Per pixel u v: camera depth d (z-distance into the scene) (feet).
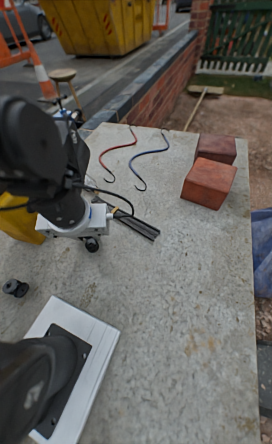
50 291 0.989
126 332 0.849
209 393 0.707
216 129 5.602
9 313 0.930
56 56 14.199
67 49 12.618
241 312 0.875
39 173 0.419
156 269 1.033
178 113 6.435
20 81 10.263
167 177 1.536
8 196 0.876
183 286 0.966
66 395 0.682
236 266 1.018
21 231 1.000
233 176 1.186
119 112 2.811
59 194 0.612
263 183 3.975
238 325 0.842
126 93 3.155
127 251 1.116
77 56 13.043
